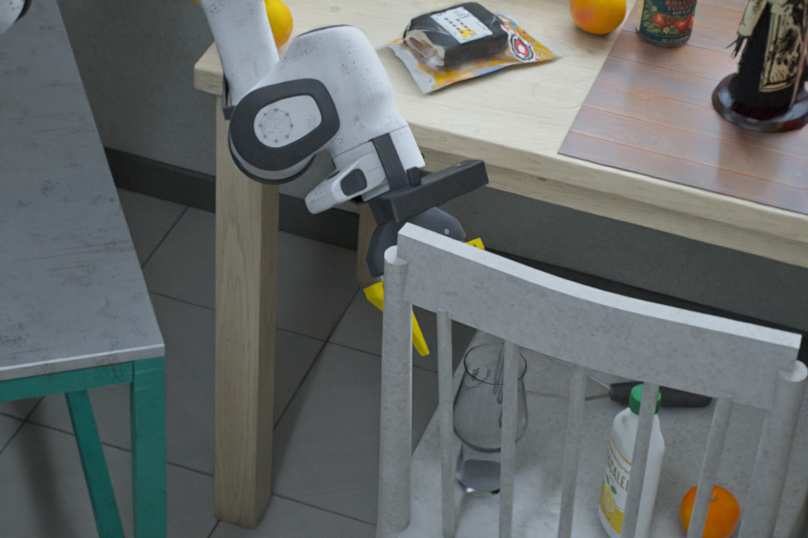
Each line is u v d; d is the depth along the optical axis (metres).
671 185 2.144
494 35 2.301
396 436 2.002
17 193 2.154
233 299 2.483
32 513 2.724
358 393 2.953
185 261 3.171
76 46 3.182
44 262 2.065
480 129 2.205
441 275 1.825
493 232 3.116
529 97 2.261
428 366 3.010
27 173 2.183
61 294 2.026
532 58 2.313
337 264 3.190
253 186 2.364
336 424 2.897
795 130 2.237
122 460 2.813
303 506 2.765
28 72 2.338
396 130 2.083
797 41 2.206
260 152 2.057
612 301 1.763
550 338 1.804
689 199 2.142
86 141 2.237
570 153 2.176
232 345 2.530
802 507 2.413
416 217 2.105
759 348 1.740
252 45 2.174
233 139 2.070
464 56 2.290
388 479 2.052
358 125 2.075
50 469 2.791
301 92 2.054
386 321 1.891
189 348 3.008
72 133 2.247
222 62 2.182
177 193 3.273
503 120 2.221
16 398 1.964
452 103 2.242
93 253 2.081
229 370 2.558
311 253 3.208
